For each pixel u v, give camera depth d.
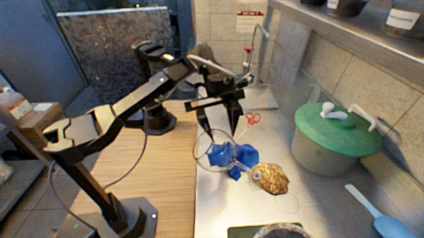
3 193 1.307
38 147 1.589
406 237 0.464
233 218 0.514
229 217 0.516
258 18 1.398
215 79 0.325
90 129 0.344
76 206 0.661
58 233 0.547
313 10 0.562
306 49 0.972
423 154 0.494
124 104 0.371
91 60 1.386
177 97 2.000
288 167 0.652
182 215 0.644
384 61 0.299
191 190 0.718
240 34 1.468
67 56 2.414
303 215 0.524
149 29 1.470
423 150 0.493
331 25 0.422
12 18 1.731
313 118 0.595
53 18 2.186
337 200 0.561
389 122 0.583
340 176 0.627
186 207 0.666
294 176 0.624
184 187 0.727
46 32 2.101
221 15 1.369
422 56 0.261
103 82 1.520
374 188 0.594
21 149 1.610
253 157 0.672
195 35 1.450
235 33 1.460
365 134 0.541
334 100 0.820
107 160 0.822
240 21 1.404
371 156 0.628
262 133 0.787
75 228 0.558
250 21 1.408
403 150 0.544
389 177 0.567
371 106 0.645
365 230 0.497
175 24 3.575
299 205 0.547
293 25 1.190
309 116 0.605
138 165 0.804
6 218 1.324
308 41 0.944
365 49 0.334
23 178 1.402
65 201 1.428
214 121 0.843
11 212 1.357
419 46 0.298
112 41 1.385
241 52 1.566
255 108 0.907
